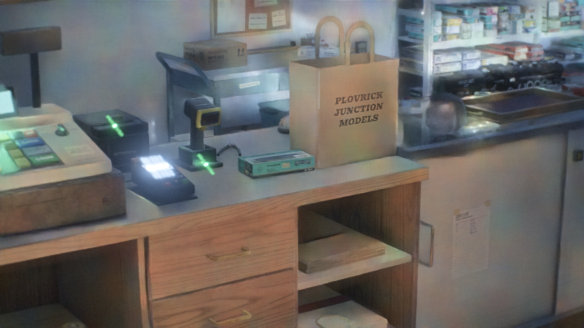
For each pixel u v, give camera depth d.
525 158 3.163
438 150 2.924
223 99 5.064
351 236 2.943
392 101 2.860
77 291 2.780
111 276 2.556
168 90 4.829
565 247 3.337
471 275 3.143
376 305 3.059
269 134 3.153
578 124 3.236
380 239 2.996
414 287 2.905
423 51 5.453
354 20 5.391
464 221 3.074
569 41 6.072
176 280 2.448
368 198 3.015
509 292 3.258
